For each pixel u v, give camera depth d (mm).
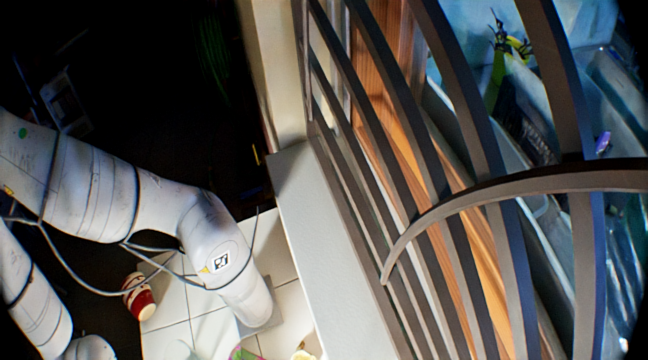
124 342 1401
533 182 91
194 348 633
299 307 680
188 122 2374
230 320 668
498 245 133
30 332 175
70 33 2645
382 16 448
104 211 258
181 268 746
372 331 406
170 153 2196
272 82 495
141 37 3620
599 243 72
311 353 620
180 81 2744
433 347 248
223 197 1928
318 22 319
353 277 453
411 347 387
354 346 397
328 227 503
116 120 2554
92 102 2392
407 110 198
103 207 256
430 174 188
